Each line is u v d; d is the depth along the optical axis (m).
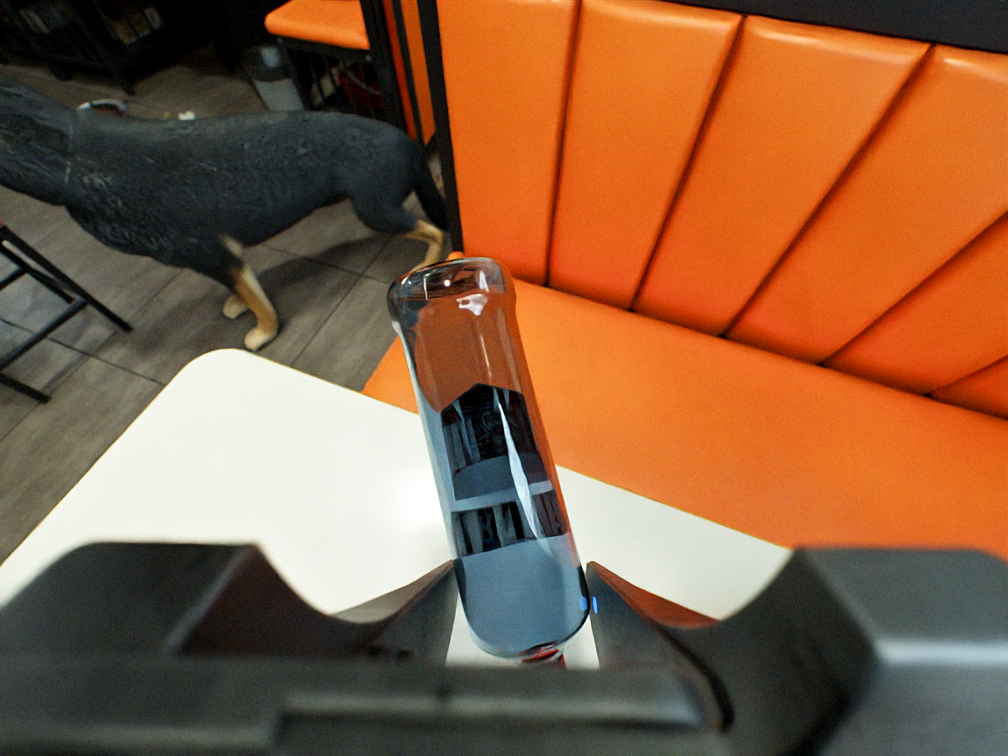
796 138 0.495
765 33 0.444
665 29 0.465
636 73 0.503
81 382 1.237
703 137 0.543
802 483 0.629
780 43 0.442
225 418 0.358
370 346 1.311
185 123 0.903
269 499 0.323
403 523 0.315
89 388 1.227
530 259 0.816
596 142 0.582
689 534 0.313
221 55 2.108
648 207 0.636
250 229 1.041
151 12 2.173
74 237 1.551
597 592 0.122
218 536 0.309
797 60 0.446
